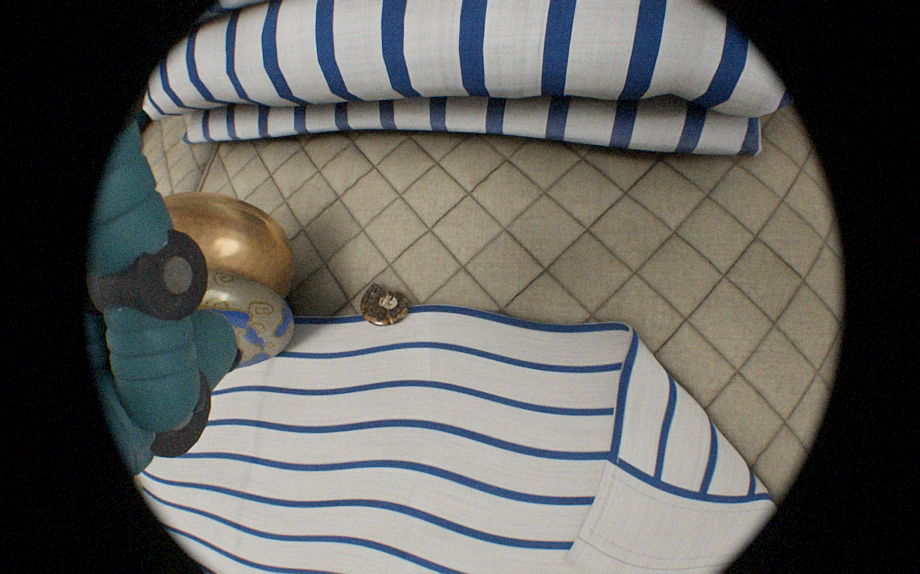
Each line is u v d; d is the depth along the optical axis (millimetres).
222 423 273
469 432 231
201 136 356
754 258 229
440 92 223
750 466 191
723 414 204
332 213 321
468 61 191
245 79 233
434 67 199
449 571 205
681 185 257
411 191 309
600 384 222
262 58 216
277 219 333
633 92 189
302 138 364
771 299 218
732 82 161
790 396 197
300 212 330
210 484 251
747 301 222
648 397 203
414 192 307
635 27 158
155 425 50
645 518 189
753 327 215
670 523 185
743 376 210
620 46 165
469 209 289
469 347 248
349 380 260
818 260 217
